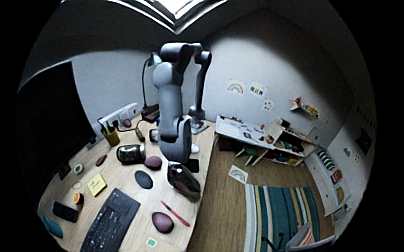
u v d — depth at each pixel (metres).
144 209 0.210
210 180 1.018
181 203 0.259
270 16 0.491
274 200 0.754
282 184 0.953
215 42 0.984
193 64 1.247
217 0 0.362
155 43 0.594
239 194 0.877
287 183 0.955
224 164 1.252
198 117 0.596
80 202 0.102
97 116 0.378
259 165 1.286
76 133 0.169
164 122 0.208
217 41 0.969
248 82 1.161
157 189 0.283
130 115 0.585
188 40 0.841
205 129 0.670
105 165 0.286
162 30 0.486
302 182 0.910
